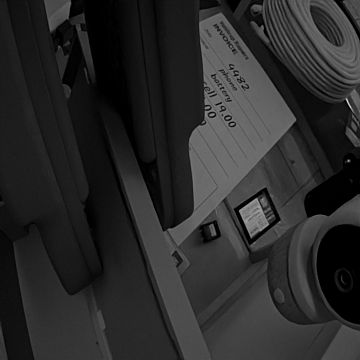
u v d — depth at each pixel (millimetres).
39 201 54
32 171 51
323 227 195
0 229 113
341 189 268
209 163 288
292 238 246
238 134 312
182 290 59
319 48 327
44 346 105
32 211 54
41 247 123
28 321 109
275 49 373
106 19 64
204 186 278
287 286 238
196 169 281
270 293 263
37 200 54
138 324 71
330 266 194
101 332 87
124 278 75
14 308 102
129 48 54
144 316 68
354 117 412
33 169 51
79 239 65
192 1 55
